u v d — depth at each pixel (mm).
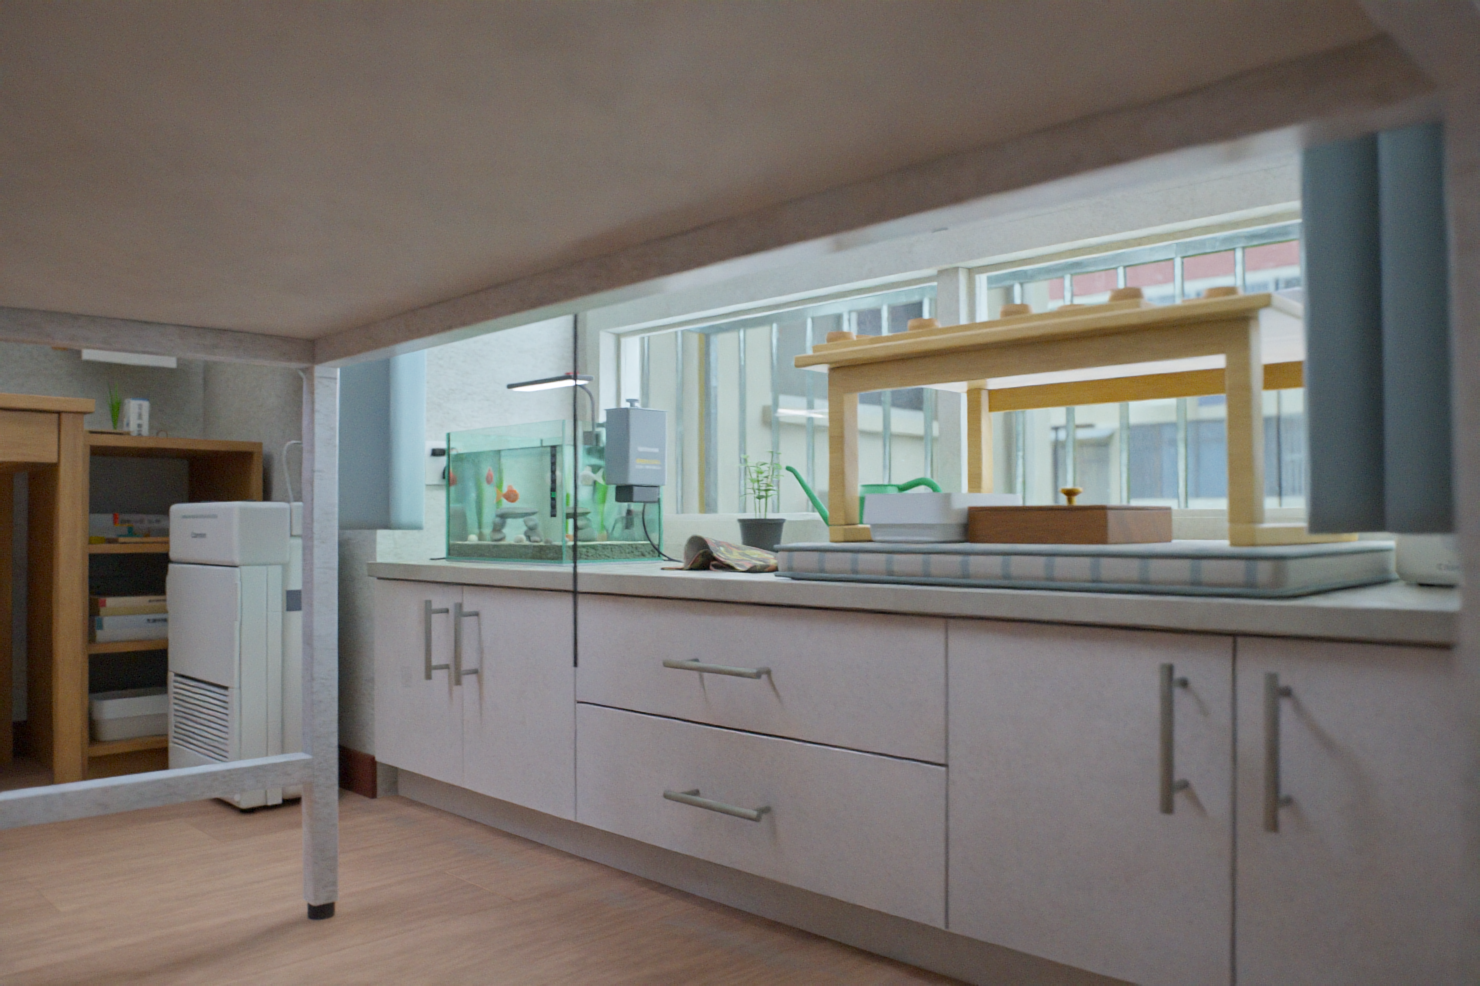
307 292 1159
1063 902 1114
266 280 1099
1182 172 689
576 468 1207
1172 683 1001
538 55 573
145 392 2650
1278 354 1285
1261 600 975
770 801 1393
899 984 1244
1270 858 974
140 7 509
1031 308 1213
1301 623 947
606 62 583
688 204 848
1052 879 1123
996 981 1220
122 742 2217
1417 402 783
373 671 2116
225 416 2644
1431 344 792
